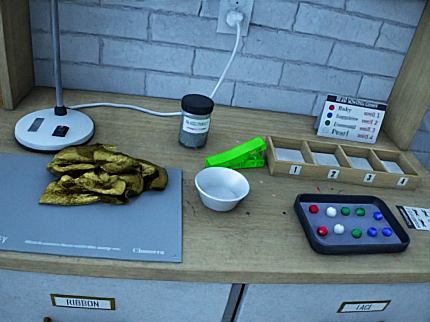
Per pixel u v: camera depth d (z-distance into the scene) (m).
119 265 0.437
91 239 0.457
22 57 0.706
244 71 0.843
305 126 0.859
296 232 0.542
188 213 0.537
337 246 0.500
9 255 0.414
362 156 0.756
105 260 0.437
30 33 0.731
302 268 0.483
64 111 0.664
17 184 0.515
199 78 0.842
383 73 0.877
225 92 0.869
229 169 0.590
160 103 0.828
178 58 0.810
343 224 0.566
